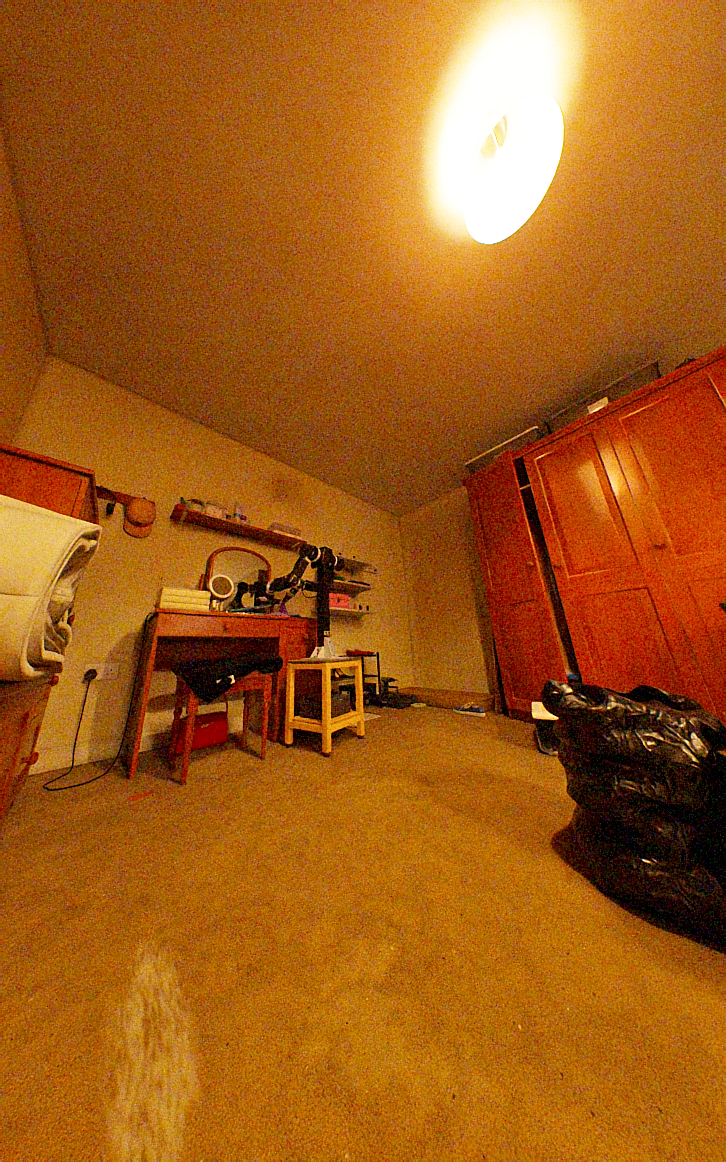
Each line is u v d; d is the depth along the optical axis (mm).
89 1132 299
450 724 1855
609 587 1641
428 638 3207
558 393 2062
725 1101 306
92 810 939
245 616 1633
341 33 838
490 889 583
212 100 933
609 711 600
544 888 581
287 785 1071
